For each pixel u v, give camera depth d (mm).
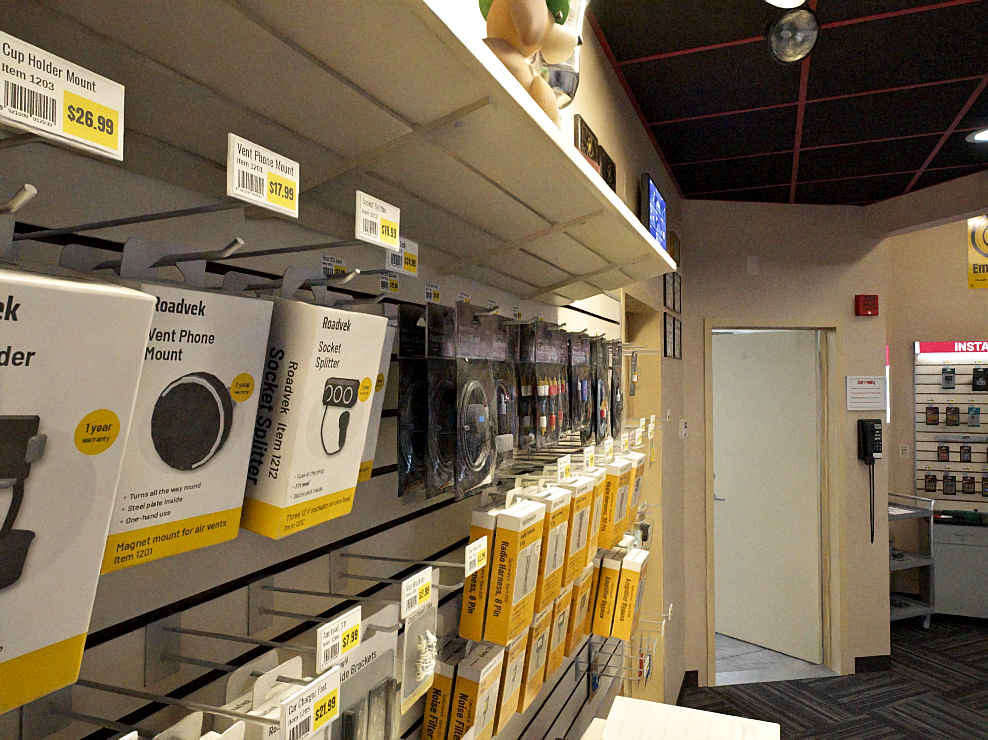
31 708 479
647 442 3236
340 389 487
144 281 370
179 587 602
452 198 789
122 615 549
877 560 4294
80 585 318
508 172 754
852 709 3798
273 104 513
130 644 556
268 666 561
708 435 4103
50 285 269
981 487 5319
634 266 1407
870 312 4262
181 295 361
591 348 1388
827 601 4329
